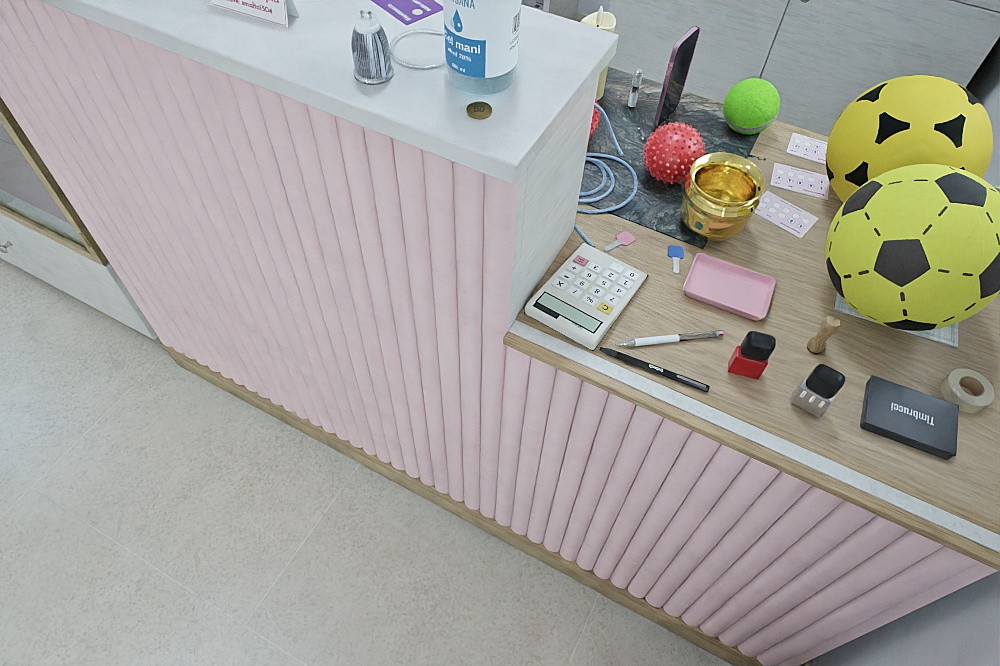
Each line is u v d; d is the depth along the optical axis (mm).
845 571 871
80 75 895
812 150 1086
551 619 1378
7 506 1479
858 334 875
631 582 1276
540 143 642
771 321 883
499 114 646
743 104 1043
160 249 1204
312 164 788
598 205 996
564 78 683
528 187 697
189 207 1029
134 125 928
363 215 810
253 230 973
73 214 1327
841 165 930
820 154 1081
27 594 1375
